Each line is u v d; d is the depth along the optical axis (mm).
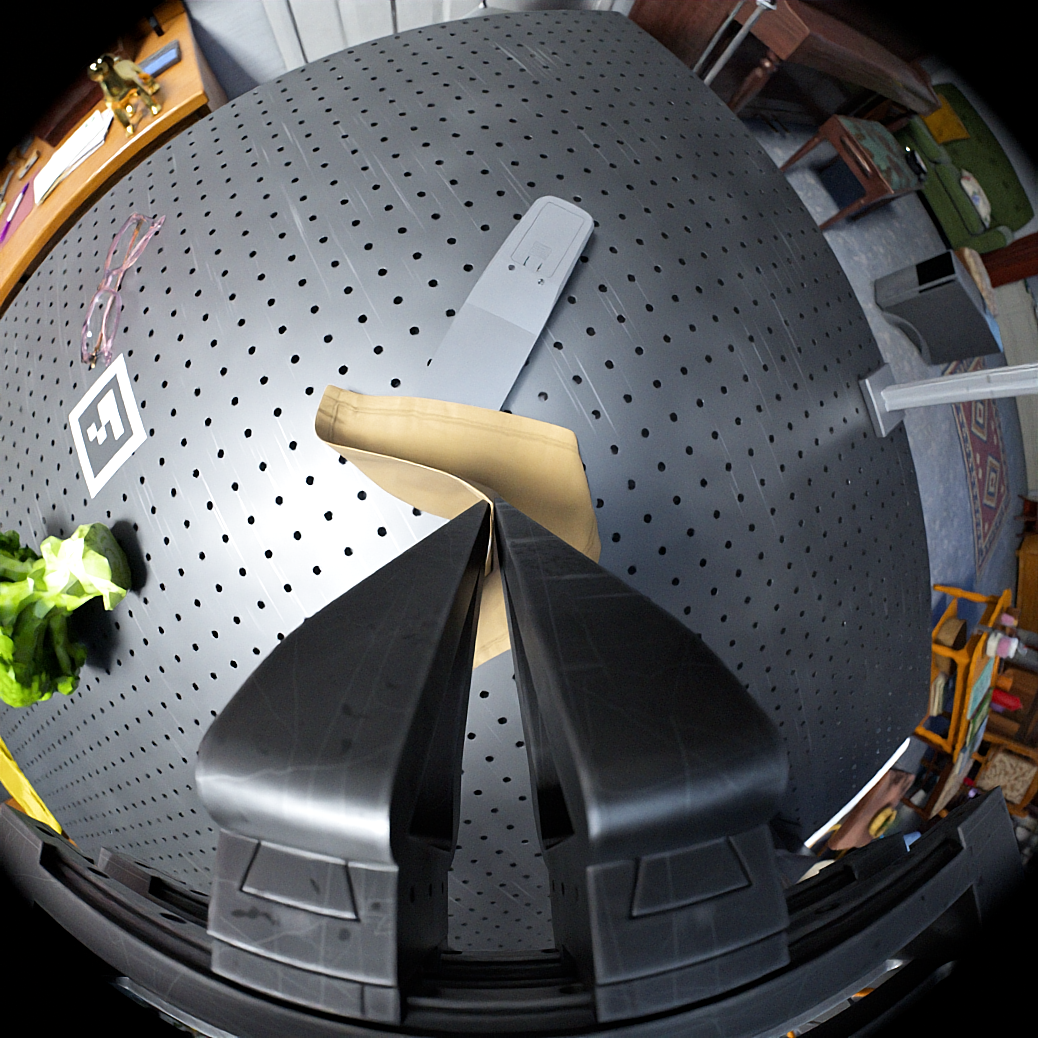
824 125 694
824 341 270
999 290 1285
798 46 346
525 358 220
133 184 169
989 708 997
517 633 74
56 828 476
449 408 215
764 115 979
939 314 968
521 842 269
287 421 221
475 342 215
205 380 209
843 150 717
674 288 248
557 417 244
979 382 163
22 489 179
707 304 252
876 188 719
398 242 220
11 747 174
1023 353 1320
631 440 251
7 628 106
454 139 215
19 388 169
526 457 234
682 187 242
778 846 220
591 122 227
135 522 207
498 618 243
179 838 224
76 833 196
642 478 254
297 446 223
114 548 192
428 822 56
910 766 1590
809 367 269
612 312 243
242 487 220
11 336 155
